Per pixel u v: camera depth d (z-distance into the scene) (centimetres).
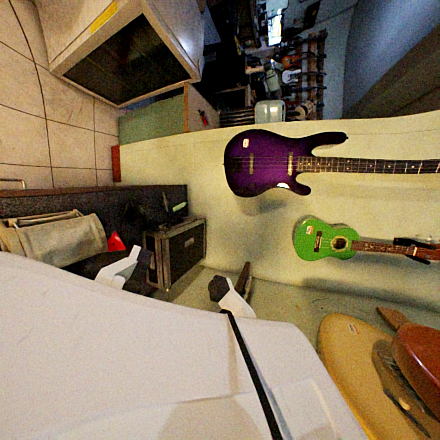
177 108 97.9
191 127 94.2
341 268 69.7
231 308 11.7
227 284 12.7
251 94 194.6
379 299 63.7
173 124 101.1
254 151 65.2
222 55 165.0
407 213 55.2
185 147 92.9
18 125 68.2
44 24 71.6
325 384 7.2
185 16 65.9
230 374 5.4
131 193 58.8
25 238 22.2
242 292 61.7
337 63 295.0
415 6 158.8
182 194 92.3
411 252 49.9
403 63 110.5
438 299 55.8
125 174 118.6
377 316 54.7
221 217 91.4
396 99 135.4
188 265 78.3
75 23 60.5
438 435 23.7
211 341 6.3
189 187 96.6
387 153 54.9
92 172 108.2
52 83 77.7
